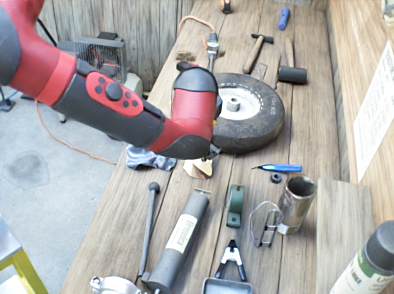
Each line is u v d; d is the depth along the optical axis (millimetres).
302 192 972
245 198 1077
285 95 1415
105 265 904
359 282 560
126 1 2240
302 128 1297
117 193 1057
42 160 2295
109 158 2348
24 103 2648
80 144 2411
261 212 1047
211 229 1000
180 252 890
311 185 932
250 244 975
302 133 1280
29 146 2366
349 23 1315
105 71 2248
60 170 2252
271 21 1818
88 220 2030
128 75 2312
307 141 1254
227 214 1020
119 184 1079
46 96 591
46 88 581
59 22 2418
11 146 2354
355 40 1198
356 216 785
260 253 959
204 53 1572
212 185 1102
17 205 2052
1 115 2546
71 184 2187
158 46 2418
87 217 2043
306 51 1650
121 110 644
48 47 581
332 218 778
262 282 903
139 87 2348
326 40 1737
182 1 2201
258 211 1049
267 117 1183
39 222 1991
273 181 1117
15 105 2627
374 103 914
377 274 526
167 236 976
